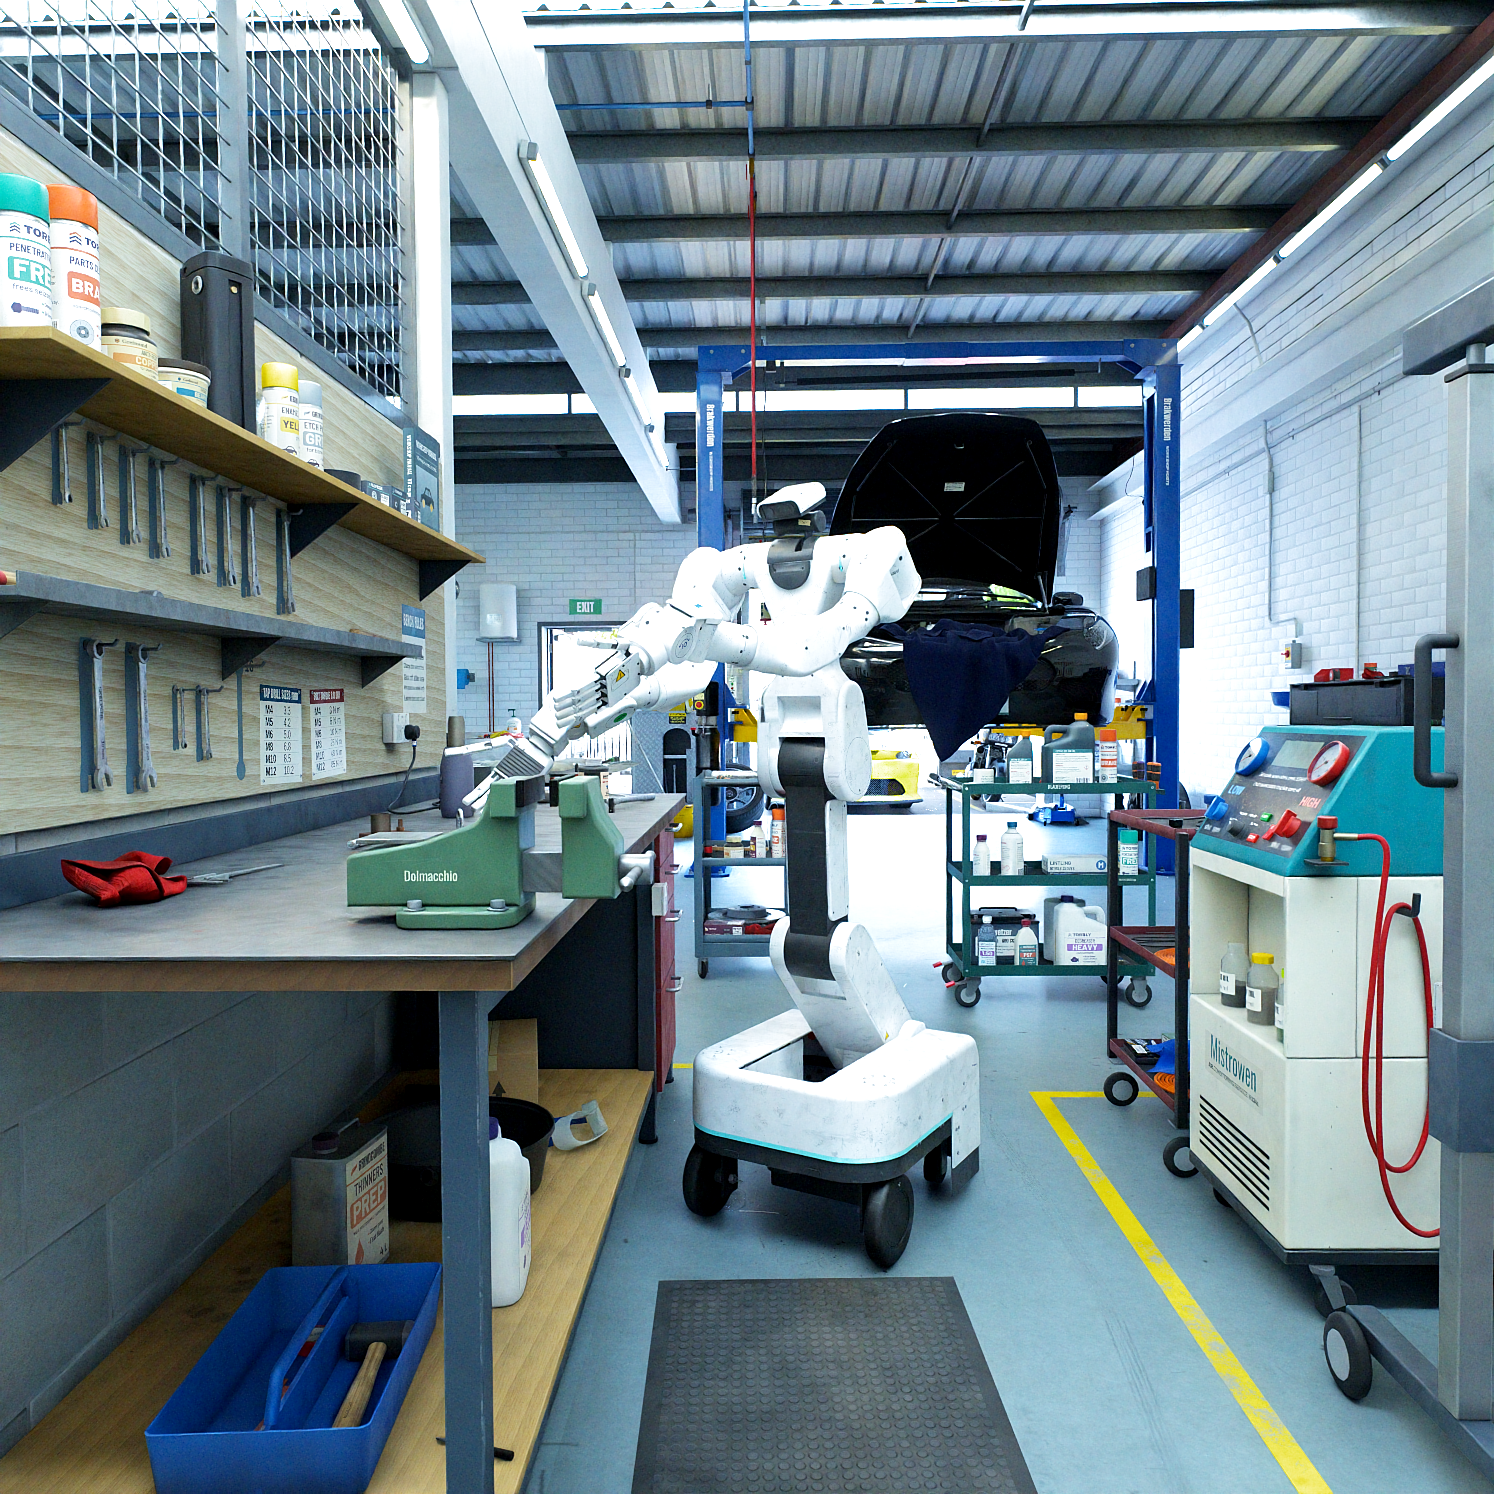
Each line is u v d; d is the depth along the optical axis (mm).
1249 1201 2314
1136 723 7888
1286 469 7797
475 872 1384
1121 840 4429
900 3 5176
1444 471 5967
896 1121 2362
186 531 1994
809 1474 1718
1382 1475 1723
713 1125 2497
